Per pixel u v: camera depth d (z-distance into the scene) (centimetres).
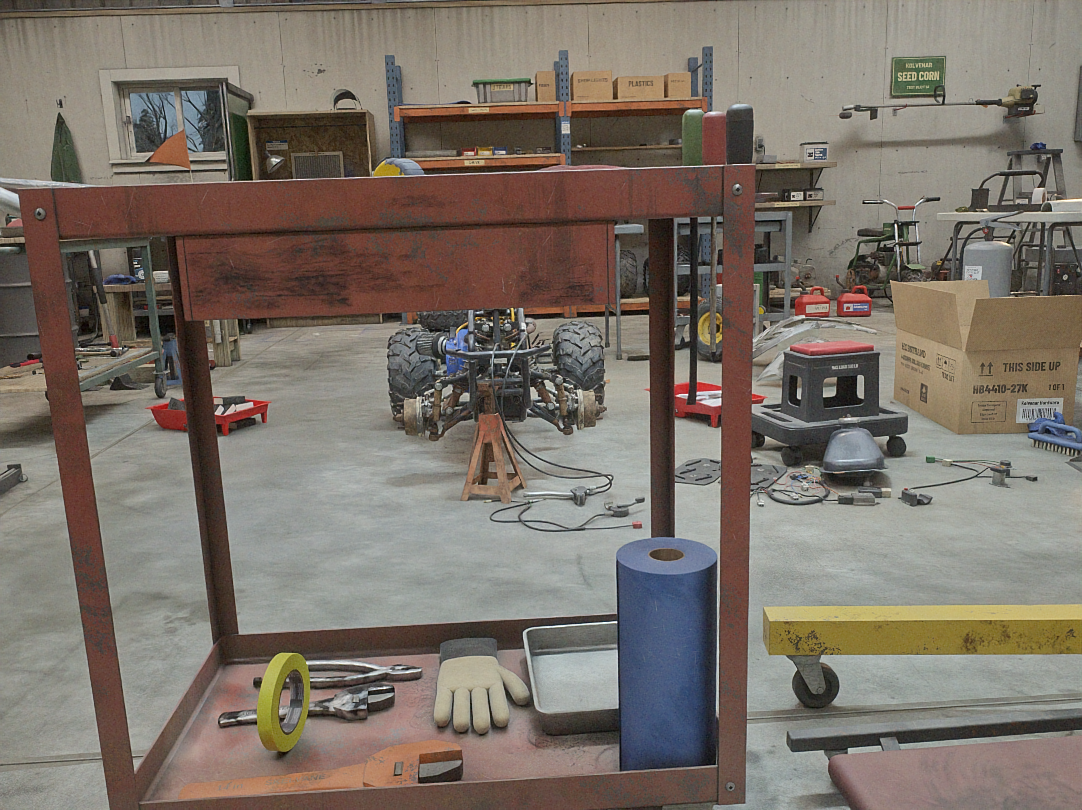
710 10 731.6
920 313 349.3
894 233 679.3
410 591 204.8
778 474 281.4
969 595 192.5
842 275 781.9
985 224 415.0
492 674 133.5
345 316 727.9
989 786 115.4
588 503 262.1
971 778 117.1
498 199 91.8
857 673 162.3
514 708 128.8
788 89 747.6
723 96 746.0
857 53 744.6
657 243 136.3
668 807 107.9
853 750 139.6
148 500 279.9
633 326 655.7
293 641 145.9
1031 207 461.7
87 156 729.4
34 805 133.3
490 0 721.2
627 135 748.3
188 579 216.3
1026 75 755.4
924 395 352.4
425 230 92.5
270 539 241.6
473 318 282.6
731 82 744.0
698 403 350.6
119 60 715.9
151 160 509.0
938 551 217.2
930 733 129.9
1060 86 758.8
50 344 92.1
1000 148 766.7
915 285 349.0
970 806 111.7
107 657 99.4
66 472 94.9
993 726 130.4
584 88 692.3
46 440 364.7
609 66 736.4
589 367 354.4
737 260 94.1
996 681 158.0
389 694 130.3
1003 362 317.8
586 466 300.1
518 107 685.0
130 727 153.2
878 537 227.6
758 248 540.1
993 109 759.7
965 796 113.6
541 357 529.8
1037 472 276.3
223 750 121.1
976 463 287.2
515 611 192.6
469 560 222.0
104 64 715.9
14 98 717.5
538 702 129.2
